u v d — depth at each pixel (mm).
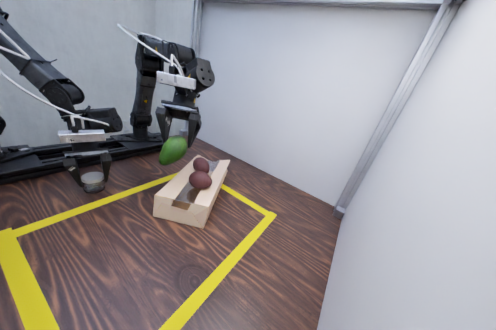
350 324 244
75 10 1474
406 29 568
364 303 233
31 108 1483
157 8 1917
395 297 178
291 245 567
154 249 455
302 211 741
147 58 655
